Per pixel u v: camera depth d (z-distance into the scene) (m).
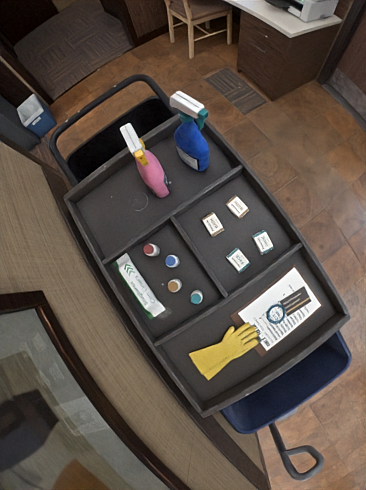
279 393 0.644
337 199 1.481
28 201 0.527
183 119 0.438
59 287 0.451
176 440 0.402
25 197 0.522
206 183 0.637
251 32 1.207
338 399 1.247
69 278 0.510
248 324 0.547
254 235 0.583
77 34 2.235
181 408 0.537
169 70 1.865
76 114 0.646
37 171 0.679
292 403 0.554
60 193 0.748
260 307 0.563
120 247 0.649
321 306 0.537
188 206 0.605
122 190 0.673
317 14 0.882
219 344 0.555
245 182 0.620
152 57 1.928
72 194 0.645
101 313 0.543
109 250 0.653
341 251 1.427
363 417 1.157
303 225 1.502
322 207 1.494
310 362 0.697
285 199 1.547
